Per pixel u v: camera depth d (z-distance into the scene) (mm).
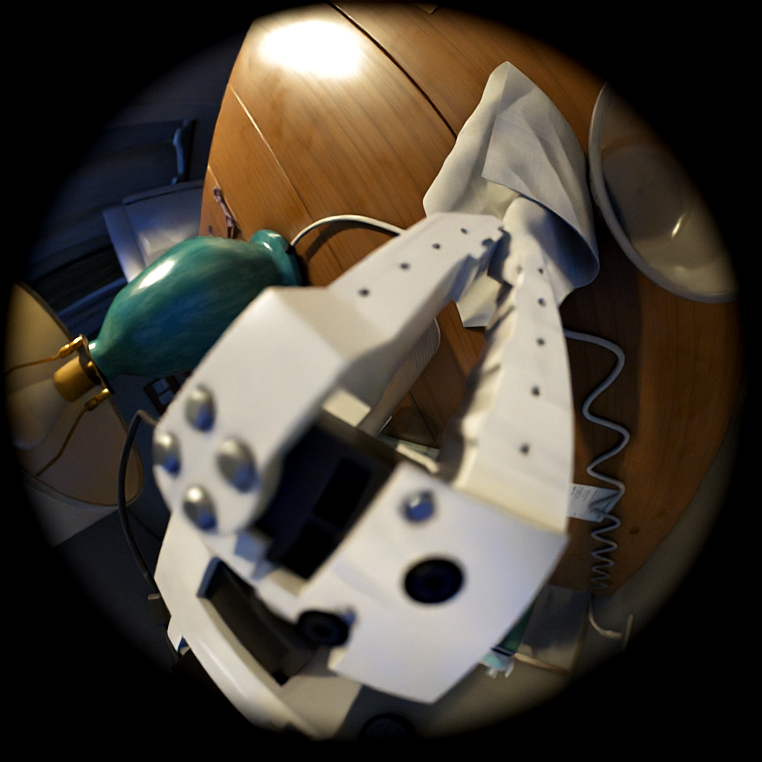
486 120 71
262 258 211
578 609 416
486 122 72
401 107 92
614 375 106
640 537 132
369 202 152
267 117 137
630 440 116
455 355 190
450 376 206
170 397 2290
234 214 263
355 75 85
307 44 72
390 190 137
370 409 62
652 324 78
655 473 105
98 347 118
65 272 684
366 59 73
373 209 154
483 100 63
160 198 528
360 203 157
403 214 144
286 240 228
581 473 161
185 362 176
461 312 162
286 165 167
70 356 146
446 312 172
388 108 96
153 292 133
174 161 786
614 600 229
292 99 115
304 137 138
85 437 156
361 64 77
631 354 95
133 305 125
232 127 163
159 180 813
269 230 226
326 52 75
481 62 51
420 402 253
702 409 65
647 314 78
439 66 62
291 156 158
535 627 455
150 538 1633
